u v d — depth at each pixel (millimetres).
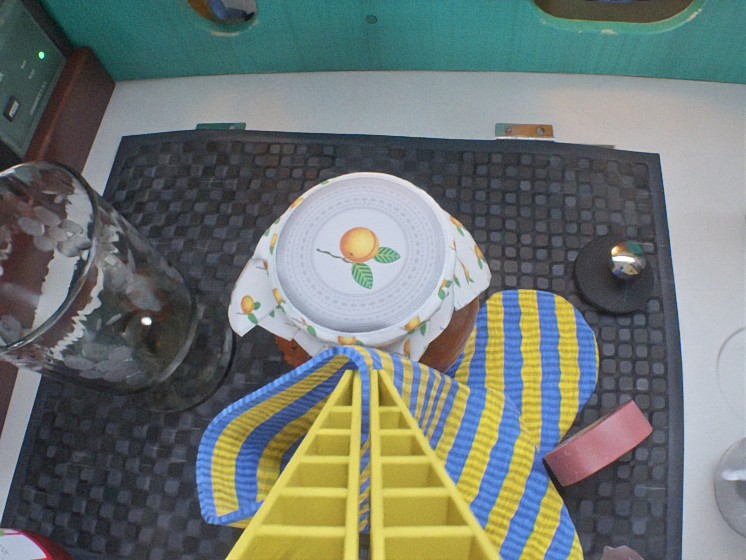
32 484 302
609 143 354
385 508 94
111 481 299
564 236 328
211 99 408
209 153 378
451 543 84
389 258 231
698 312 303
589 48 356
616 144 353
